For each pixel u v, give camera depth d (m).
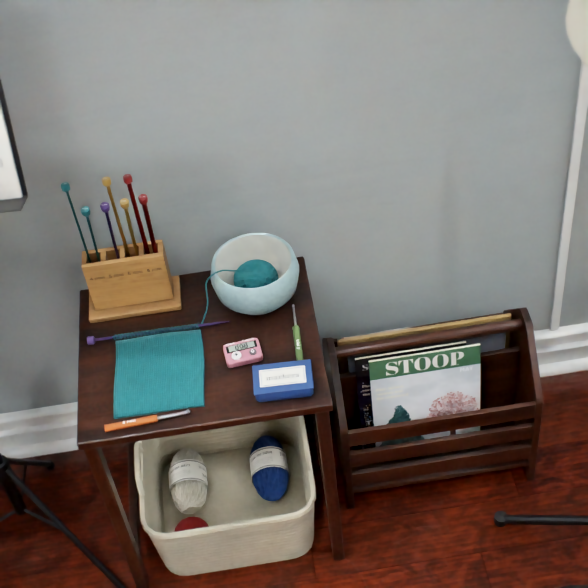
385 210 1.987
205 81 1.740
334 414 2.107
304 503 2.156
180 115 1.780
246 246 1.920
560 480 2.154
